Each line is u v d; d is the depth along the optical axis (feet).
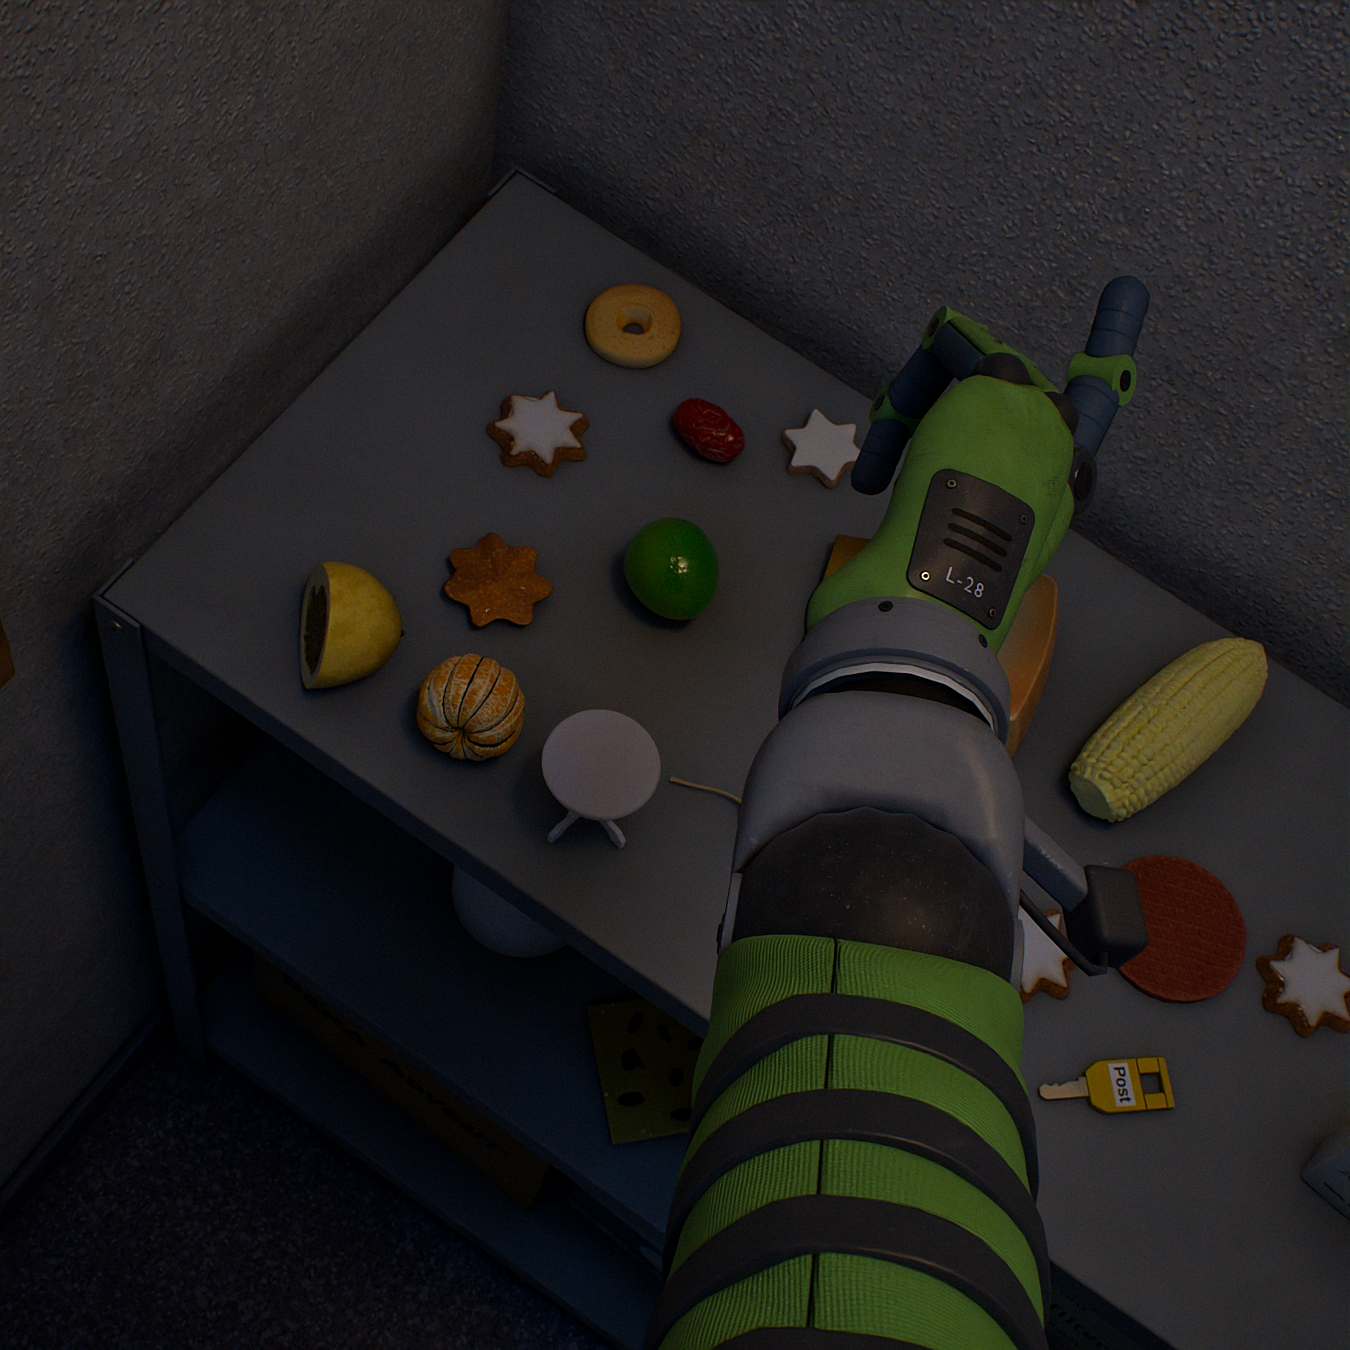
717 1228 1.309
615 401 4.087
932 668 1.852
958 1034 1.475
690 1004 3.552
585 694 3.785
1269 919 3.809
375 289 4.316
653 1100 4.784
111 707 4.393
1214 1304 3.466
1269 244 3.423
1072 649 4.002
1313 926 3.817
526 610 3.805
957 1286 1.235
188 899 4.908
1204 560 4.096
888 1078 1.394
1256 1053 3.684
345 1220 6.080
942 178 3.739
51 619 3.869
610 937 3.582
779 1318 1.203
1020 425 2.023
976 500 1.979
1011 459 2.007
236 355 3.902
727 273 4.289
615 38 3.960
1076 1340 4.542
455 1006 4.835
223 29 3.162
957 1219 1.287
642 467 4.027
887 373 4.231
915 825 1.725
